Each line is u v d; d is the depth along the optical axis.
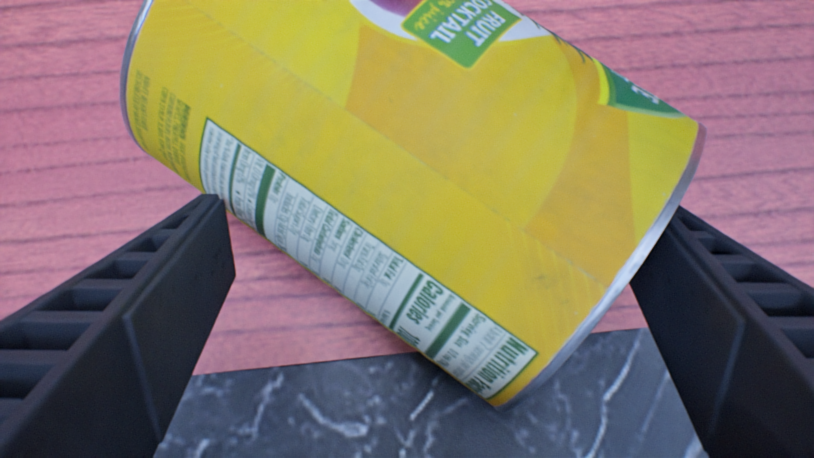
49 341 0.088
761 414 0.082
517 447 0.170
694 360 0.100
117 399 0.088
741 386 0.087
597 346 0.177
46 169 0.186
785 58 0.195
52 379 0.074
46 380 0.074
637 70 0.194
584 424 0.172
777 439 0.078
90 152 0.187
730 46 0.196
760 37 0.196
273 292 0.177
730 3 0.199
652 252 0.119
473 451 0.170
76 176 0.185
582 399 0.173
